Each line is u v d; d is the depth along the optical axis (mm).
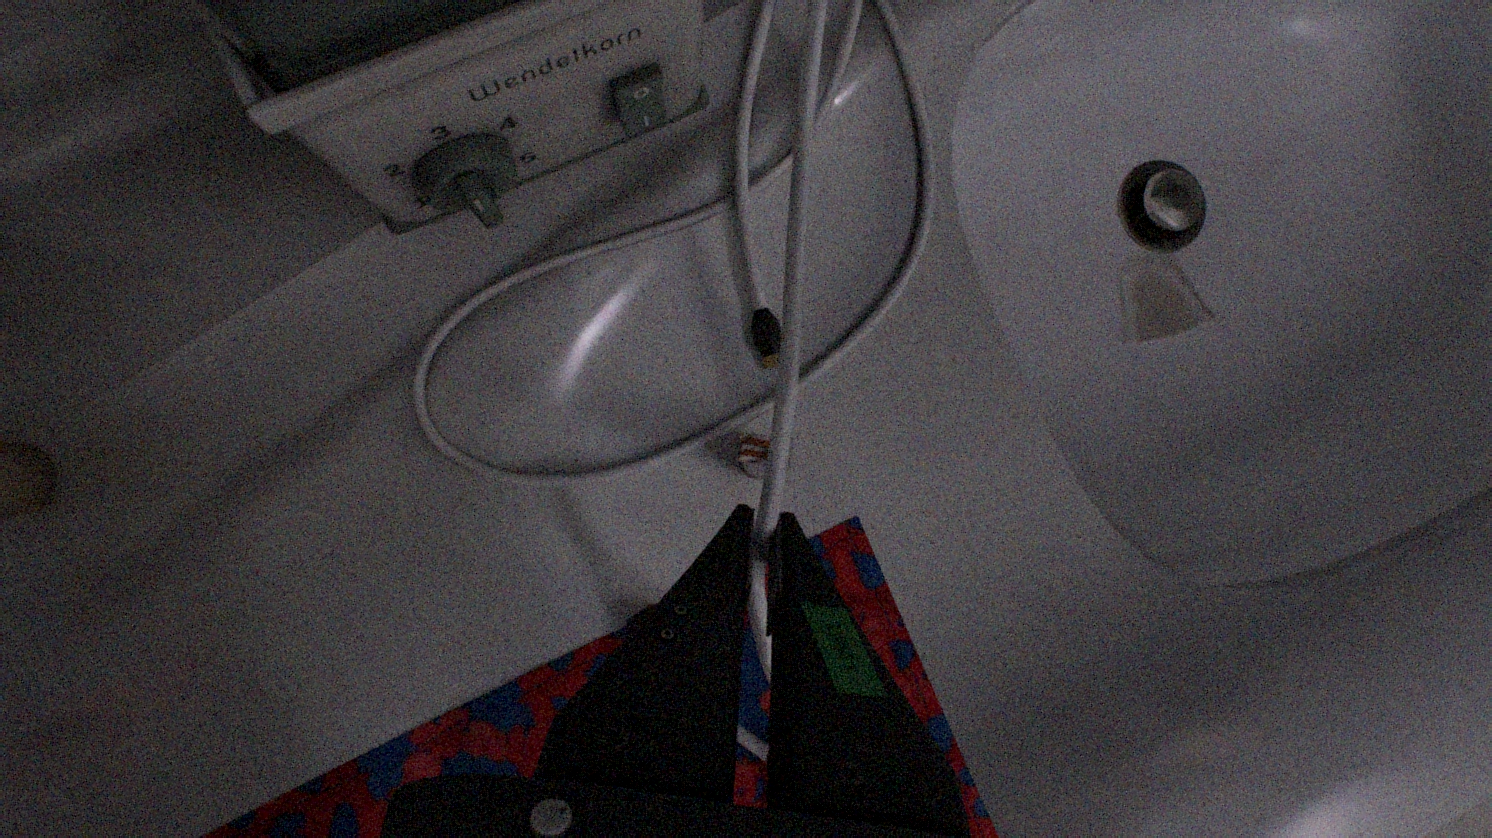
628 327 300
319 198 289
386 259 291
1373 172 520
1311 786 323
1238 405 502
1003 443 314
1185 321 506
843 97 312
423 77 204
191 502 280
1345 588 328
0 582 273
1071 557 316
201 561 280
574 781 116
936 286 314
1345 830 324
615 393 298
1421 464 421
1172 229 494
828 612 172
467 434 292
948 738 307
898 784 133
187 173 284
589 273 299
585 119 258
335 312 288
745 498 302
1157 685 318
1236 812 319
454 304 293
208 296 284
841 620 170
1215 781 319
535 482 289
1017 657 312
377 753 283
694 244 304
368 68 188
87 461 277
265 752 280
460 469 291
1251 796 320
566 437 296
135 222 282
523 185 297
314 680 283
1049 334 494
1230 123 515
